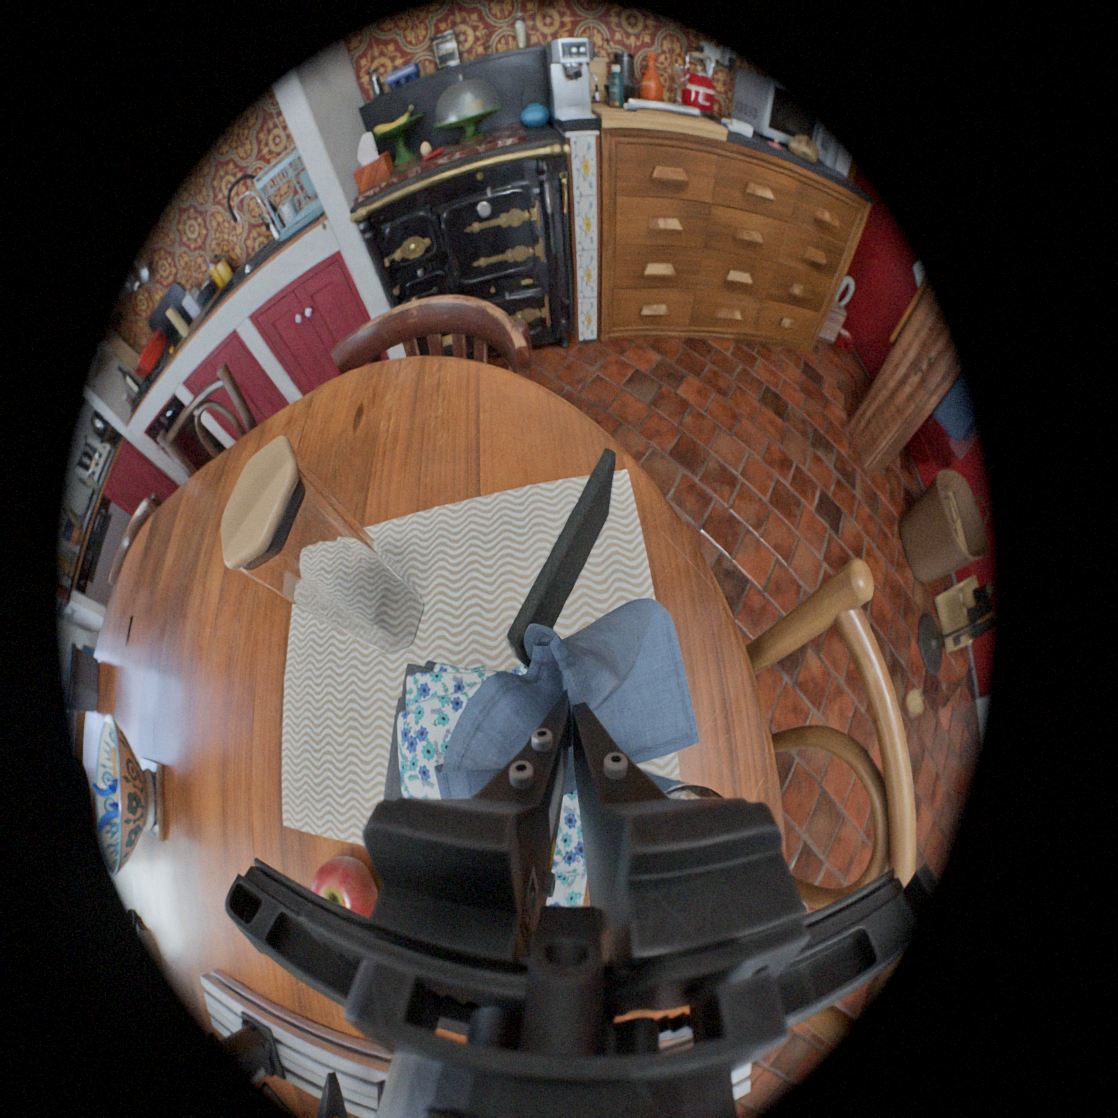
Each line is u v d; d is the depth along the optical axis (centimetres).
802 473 111.6
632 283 122.3
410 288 113.0
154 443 128.2
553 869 24.3
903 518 90.8
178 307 105.7
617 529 33.7
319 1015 21.6
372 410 46.4
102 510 96.4
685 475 119.3
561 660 11.1
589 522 27.4
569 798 26.1
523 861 5.3
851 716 81.4
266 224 93.6
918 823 58.1
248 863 28.2
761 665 29.1
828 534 102.4
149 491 138.6
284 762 31.7
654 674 28.9
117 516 110.2
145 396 99.8
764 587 102.1
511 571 34.2
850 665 86.3
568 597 31.9
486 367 44.6
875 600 89.7
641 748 27.1
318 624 36.3
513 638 23.0
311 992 22.6
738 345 138.2
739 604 102.3
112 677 46.4
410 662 32.9
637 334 144.2
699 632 29.4
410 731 26.8
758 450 117.9
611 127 67.4
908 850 10.9
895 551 92.4
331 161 63.7
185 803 31.8
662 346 142.9
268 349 117.6
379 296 114.6
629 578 32.0
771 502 110.2
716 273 111.1
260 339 111.3
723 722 26.6
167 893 26.9
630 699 28.6
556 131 85.2
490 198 86.3
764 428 120.8
